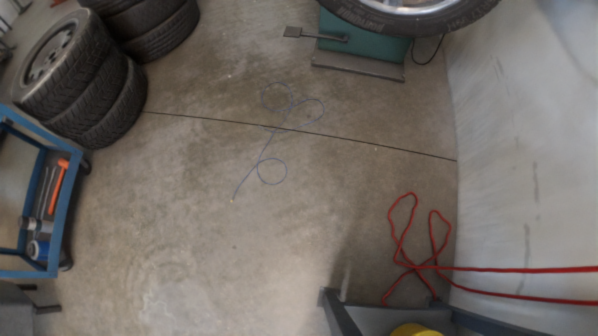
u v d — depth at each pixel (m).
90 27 0.696
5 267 0.854
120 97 1.022
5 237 0.929
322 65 1.265
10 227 0.958
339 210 1.044
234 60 1.315
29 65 0.668
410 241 0.996
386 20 0.706
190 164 1.111
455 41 1.178
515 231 0.617
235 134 1.159
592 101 0.336
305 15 1.445
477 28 0.927
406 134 1.159
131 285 0.918
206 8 1.509
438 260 0.964
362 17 0.716
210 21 1.450
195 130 1.169
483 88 0.907
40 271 0.727
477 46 0.943
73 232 0.984
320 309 0.911
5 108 0.484
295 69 1.285
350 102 1.215
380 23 0.723
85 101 0.823
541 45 0.515
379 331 0.706
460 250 0.931
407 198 1.057
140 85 1.162
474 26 0.954
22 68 0.641
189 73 1.294
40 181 0.943
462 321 0.636
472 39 0.986
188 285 0.934
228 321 0.888
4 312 0.445
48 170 0.965
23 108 0.598
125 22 0.992
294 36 1.150
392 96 1.231
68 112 0.778
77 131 0.893
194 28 1.433
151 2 0.993
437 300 0.901
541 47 0.517
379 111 1.199
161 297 0.909
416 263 0.964
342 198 1.060
